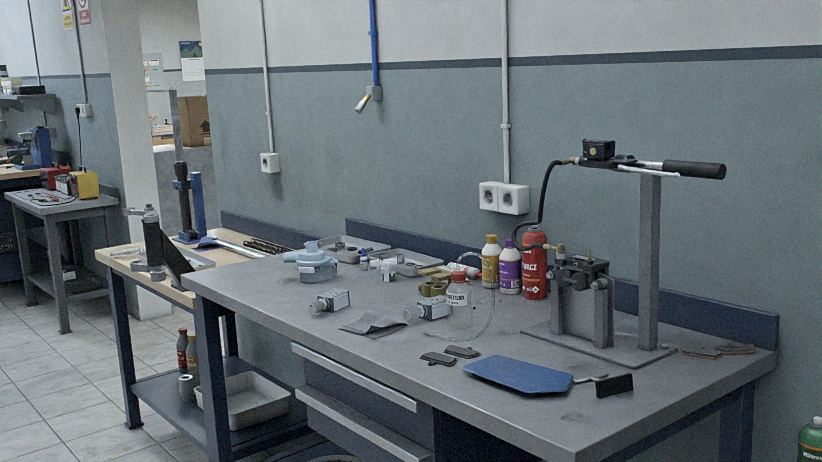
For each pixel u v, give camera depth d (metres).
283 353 3.536
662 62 1.808
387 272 2.325
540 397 1.509
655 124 1.850
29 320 5.131
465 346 1.790
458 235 2.467
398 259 2.521
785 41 1.585
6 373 4.236
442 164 2.469
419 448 1.692
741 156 1.698
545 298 2.097
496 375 1.581
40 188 5.359
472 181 2.375
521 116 2.176
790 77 1.589
